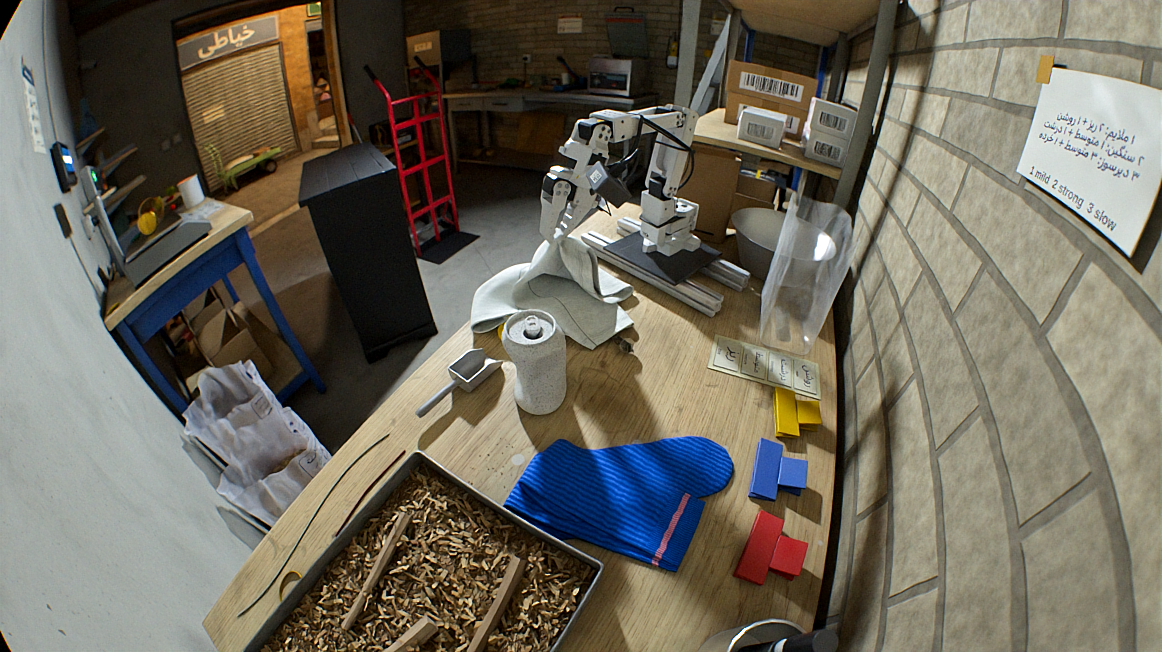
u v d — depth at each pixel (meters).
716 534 0.334
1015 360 0.156
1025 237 0.157
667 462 0.388
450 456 0.385
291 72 4.177
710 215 0.742
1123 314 0.063
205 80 2.750
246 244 0.863
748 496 0.363
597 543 0.322
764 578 0.288
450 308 1.832
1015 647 0.064
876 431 0.351
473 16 2.793
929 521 0.197
